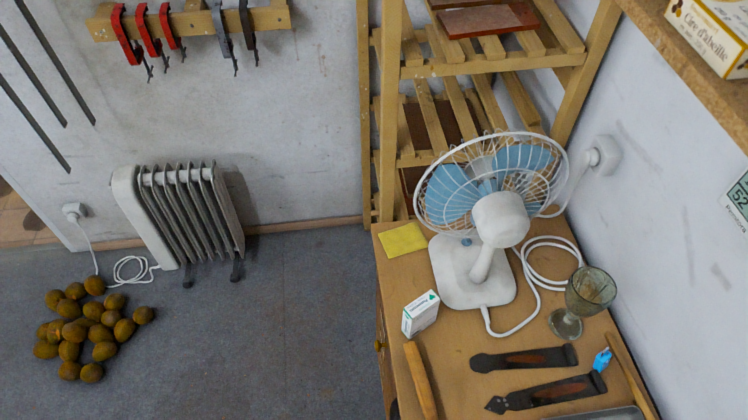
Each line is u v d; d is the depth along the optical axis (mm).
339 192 2109
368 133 1780
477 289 1066
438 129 1199
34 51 1422
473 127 1205
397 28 878
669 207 873
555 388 963
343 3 1436
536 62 986
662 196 889
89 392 1801
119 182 1625
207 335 1942
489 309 1073
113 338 1913
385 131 1073
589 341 1029
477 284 1074
